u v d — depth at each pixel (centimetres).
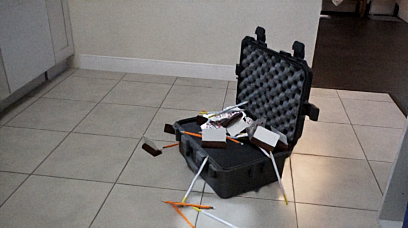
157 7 222.6
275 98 144.2
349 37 346.0
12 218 121.0
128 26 230.0
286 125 141.2
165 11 223.2
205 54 232.3
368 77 251.9
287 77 138.8
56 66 233.0
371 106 210.0
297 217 126.5
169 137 170.8
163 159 154.6
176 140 152.9
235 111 154.8
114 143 164.3
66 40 231.3
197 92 218.1
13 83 181.4
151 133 173.4
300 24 217.3
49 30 209.0
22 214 122.8
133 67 240.8
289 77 135.6
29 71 193.6
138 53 237.3
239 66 161.0
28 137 166.1
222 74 235.8
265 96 148.6
